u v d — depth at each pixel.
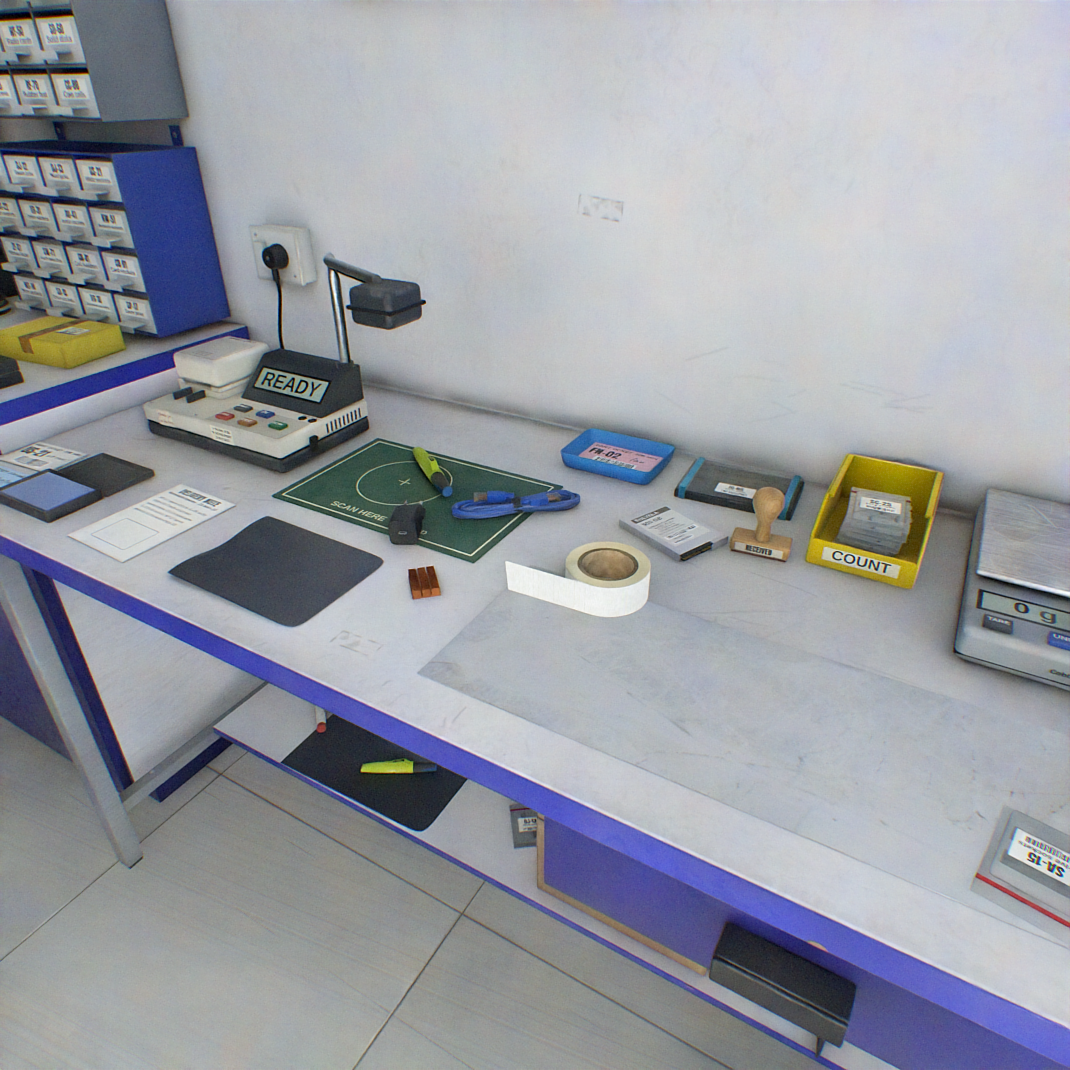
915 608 0.728
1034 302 0.756
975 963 0.436
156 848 1.401
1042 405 0.793
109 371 1.163
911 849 0.500
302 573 0.779
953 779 0.549
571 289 1.008
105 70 1.082
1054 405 0.787
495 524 0.865
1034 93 0.686
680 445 1.030
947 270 0.781
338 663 0.664
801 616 0.718
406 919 1.279
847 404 0.893
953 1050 0.516
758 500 0.777
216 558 0.800
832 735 0.587
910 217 0.777
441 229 1.068
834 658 0.666
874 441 0.897
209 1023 1.140
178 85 1.179
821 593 0.750
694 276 0.917
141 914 1.290
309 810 1.471
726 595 0.748
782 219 0.839
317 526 0.868
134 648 1.331
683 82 0.827
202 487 0.953
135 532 0.855
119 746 1.357
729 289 0.903
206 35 1.122
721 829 0.515
